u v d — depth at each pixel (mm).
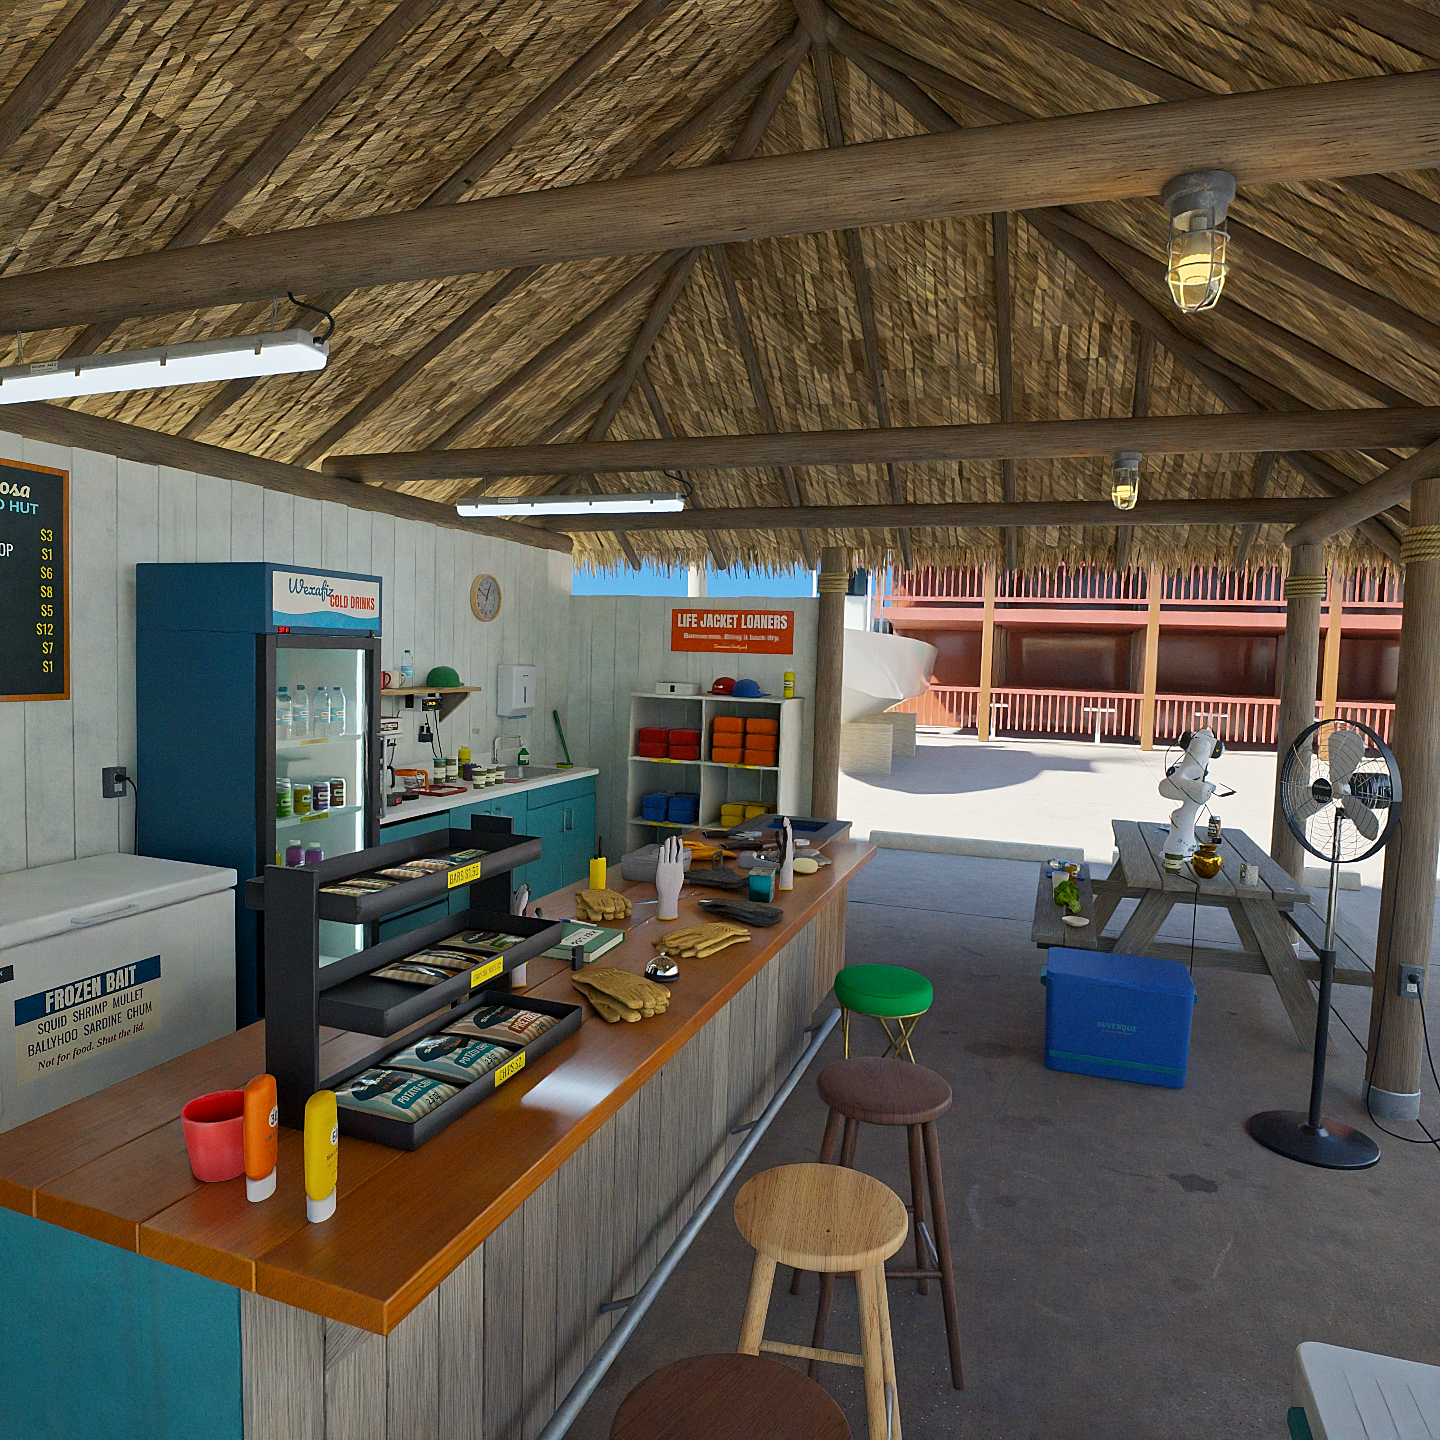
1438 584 3564
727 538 7421
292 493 4876
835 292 5365
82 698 3712
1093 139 1714
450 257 2203
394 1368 1558
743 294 5484
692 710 7034
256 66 3133
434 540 5742
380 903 1545
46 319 2661
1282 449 3784
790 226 1964
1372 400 4427
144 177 3277
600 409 6505
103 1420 1367
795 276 5330
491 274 4687
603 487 7211
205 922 3451
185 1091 1665
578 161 4291
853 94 4413
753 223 1971
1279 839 5703
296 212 3760
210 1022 3490
